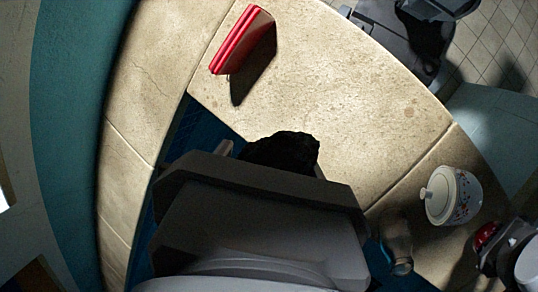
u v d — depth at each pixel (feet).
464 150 1.054
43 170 1.387
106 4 1.127
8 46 0.559
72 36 1.038
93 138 1.945
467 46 2.777
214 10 1.215
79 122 1.621
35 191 1.353
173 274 0.221
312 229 0.286
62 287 2.471
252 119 1.389
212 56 1.323
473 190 0.854
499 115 1.789
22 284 6.263
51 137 1.343
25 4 0.519
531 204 0.933
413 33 2.642
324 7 1.051
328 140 1.296
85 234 2.721
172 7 1.277
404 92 1.079
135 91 1.603
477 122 2.170
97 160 2.130
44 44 0.843
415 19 2.556
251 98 1.345
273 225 0.276
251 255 0.198
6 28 0.475
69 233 2.246
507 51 2.450
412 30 2.631
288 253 0.234
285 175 0.382
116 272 3.365
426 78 2.695
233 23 1.215
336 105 1.216
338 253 0.254
